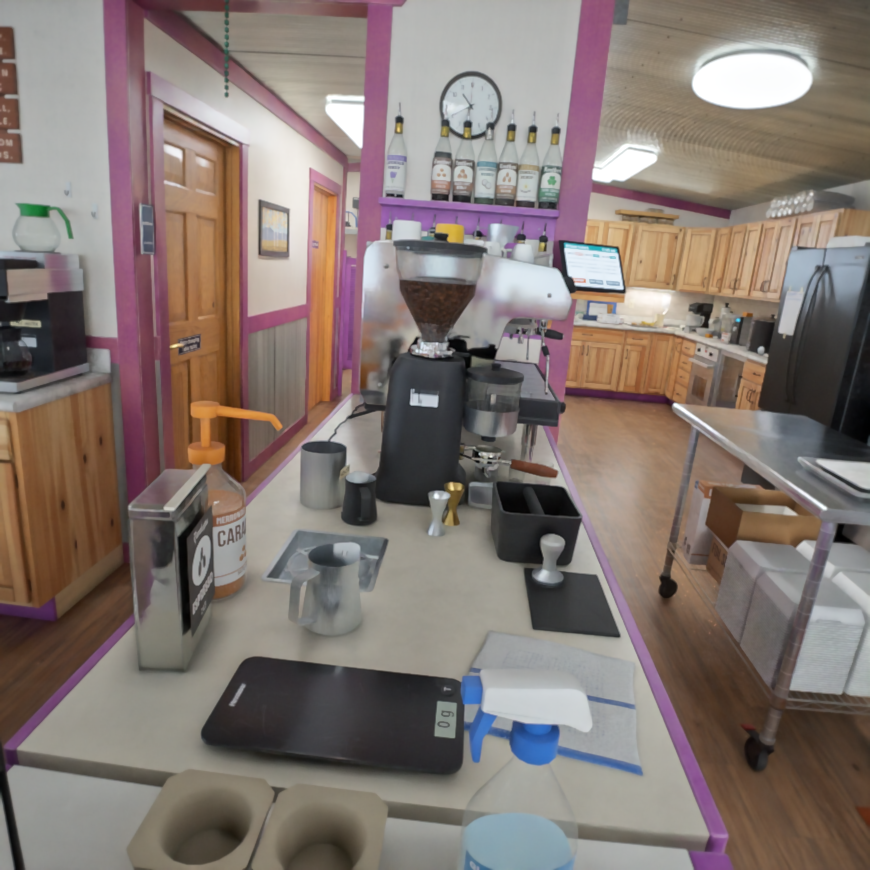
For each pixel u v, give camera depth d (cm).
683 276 734.7
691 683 228.7
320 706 73.3
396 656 86.8
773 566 198.2
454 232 158.3
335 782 64.7
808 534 221.0
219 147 330.6
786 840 163.7
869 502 160.1
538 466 145.8
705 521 254.6
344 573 88.6
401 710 73.7
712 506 244.3
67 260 231.7
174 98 259.0
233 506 96.6
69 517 238.9
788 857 158.5
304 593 101.1
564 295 153.5
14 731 180.0
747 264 614.4
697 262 719.7
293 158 437.3
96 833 56.4
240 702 72.8
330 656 85.6
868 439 335.7
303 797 57.0
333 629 89.7
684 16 268.1
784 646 177.8
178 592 76.1
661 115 421.3
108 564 269.9
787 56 283.7
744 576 204.7
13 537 215.0
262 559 111.2
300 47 287.7
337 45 281.0
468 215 231.3
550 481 165.3
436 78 221.0
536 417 163.7
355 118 388.7
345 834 56.7
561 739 72.7
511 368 212.6
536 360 246.3
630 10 273.8
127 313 250.9
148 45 238.0
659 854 58.9
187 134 293.4
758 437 222.7
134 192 240.2
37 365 229.2
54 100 231.8
